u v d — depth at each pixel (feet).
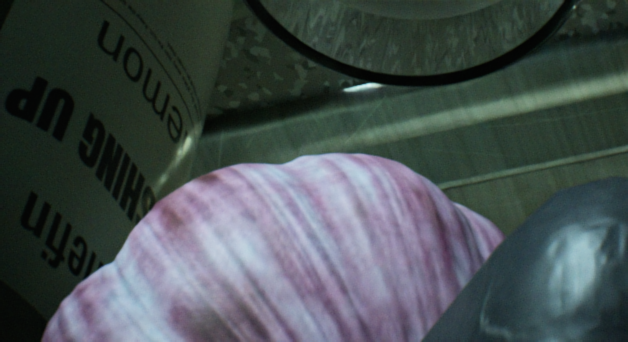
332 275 0.515
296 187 0.538
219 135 1.629
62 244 1.090
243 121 1.623
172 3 1.339
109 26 1.251
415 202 0.540
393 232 0.529
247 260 0.515
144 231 0.545
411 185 0.546
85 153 1.154
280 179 0.542
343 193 0.537
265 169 0.550
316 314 0.508
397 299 0.516
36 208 1.089
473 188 2.360
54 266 1.074
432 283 0.523
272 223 0.523
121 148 1.194
